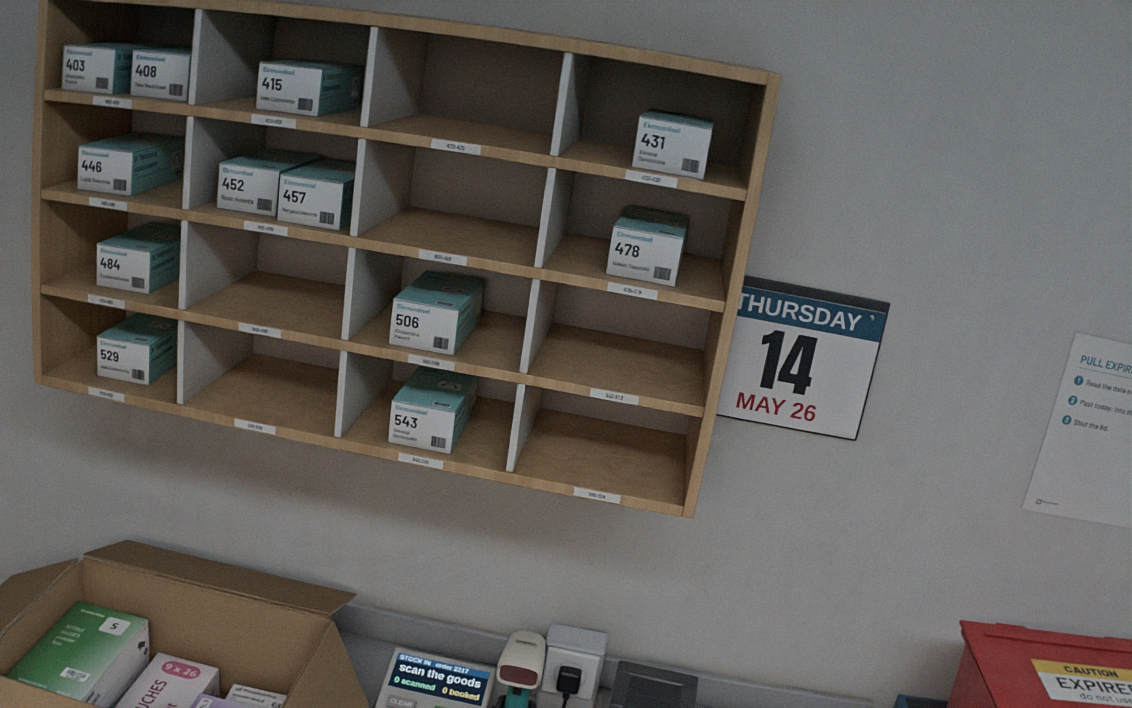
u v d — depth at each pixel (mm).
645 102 1384
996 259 1387
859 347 1445
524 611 1675
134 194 1312
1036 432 1458
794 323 1448
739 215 1219
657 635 1655
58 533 1772
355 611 1692
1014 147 1334
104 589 1455
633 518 1593
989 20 1285
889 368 1461
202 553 1733
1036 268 1382
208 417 1351
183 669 1436
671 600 1630
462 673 1538
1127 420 1428
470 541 1647
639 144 1181
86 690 1250
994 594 1550
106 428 1682
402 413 1331
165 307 1311
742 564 1593
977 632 1407
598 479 1335
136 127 1494
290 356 1579
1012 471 1482
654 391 1280
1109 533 1490
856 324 1435
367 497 1648
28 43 1482
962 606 1565
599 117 1399
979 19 1287
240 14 1291
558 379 1270
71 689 1244
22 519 1776
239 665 1468
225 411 1358
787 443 1519
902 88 1334
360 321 1332
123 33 1405
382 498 1644
